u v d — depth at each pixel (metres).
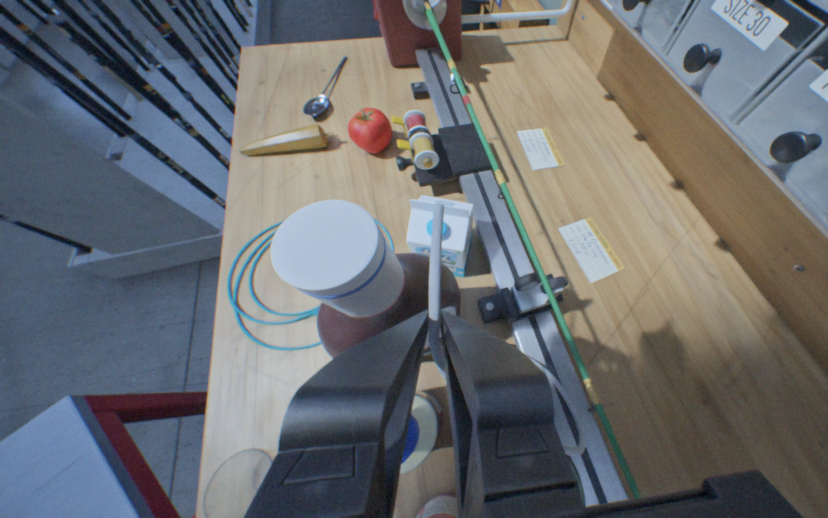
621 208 0.437
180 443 0.930
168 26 1.087
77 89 0.711
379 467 0.061
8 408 0.927
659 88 0.463
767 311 0.379
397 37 0.496
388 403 0.064
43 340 1.023
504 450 0.060
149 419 0.417
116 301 1.107
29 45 1.710
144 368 1.015
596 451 0.257
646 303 0.367
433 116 0.490
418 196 0.409
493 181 0.393
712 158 0.410
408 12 0.441
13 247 1.161
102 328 1.060
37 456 0.307
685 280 0.389
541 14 0.591
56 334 1.036
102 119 1.205
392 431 0.089
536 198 0.429
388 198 0.402
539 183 0.443
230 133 1.364
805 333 0.355
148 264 1.130
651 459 0.287
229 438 0.261
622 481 0.276
